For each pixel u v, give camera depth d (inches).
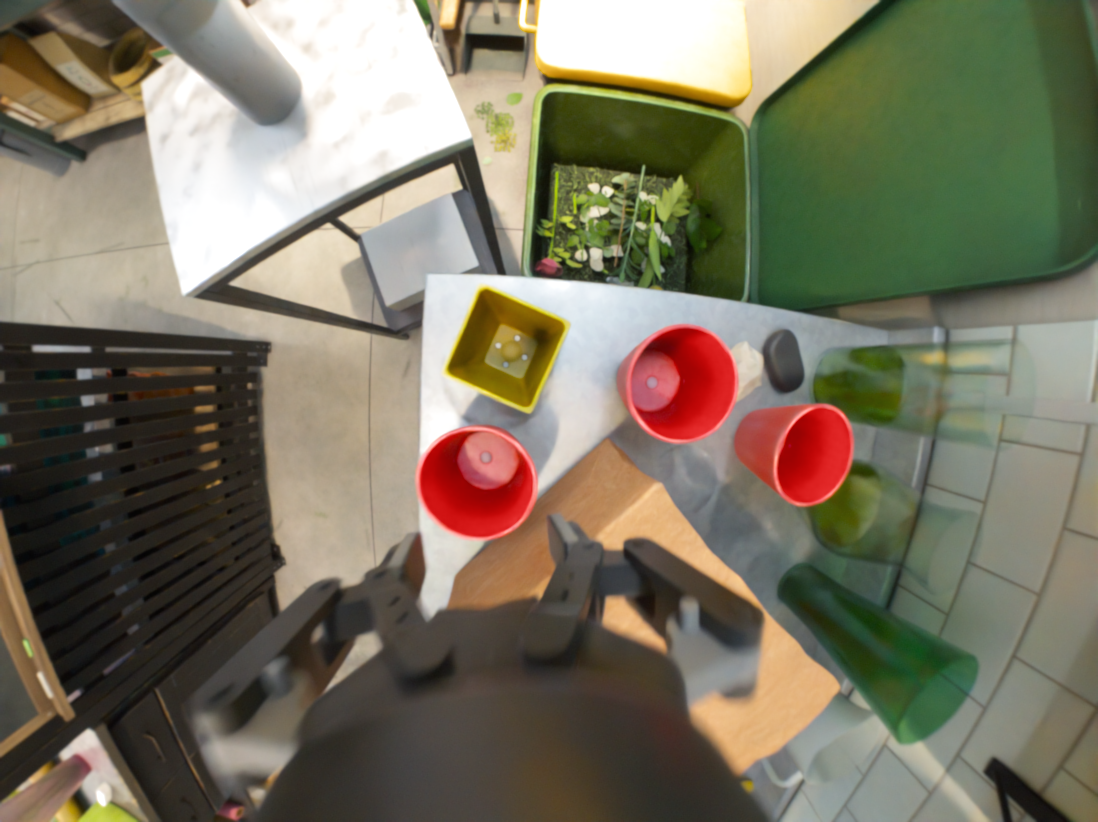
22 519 16.18
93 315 46.50
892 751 10.76
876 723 12.10
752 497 15.35
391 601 3.24
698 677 2.39
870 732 12.23
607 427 14.80
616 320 14.28
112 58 30.25
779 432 11.37
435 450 11.39
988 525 9.44
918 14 9.58
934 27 9.13
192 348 34.10
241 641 42.40
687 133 25.53
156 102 12.37
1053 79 5.76
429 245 37.97
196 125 12.73
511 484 14.29
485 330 13.30
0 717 11.56
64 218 43.67
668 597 3.50
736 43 21.09
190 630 32.18
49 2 15.68
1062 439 7.11
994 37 7.08
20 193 42.06
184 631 31.50
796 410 11.44
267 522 51.83
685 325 10.57
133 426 26.94
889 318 15.35
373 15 12.37
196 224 13.42
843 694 14.17
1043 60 5.84
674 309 14.26
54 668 16.58
